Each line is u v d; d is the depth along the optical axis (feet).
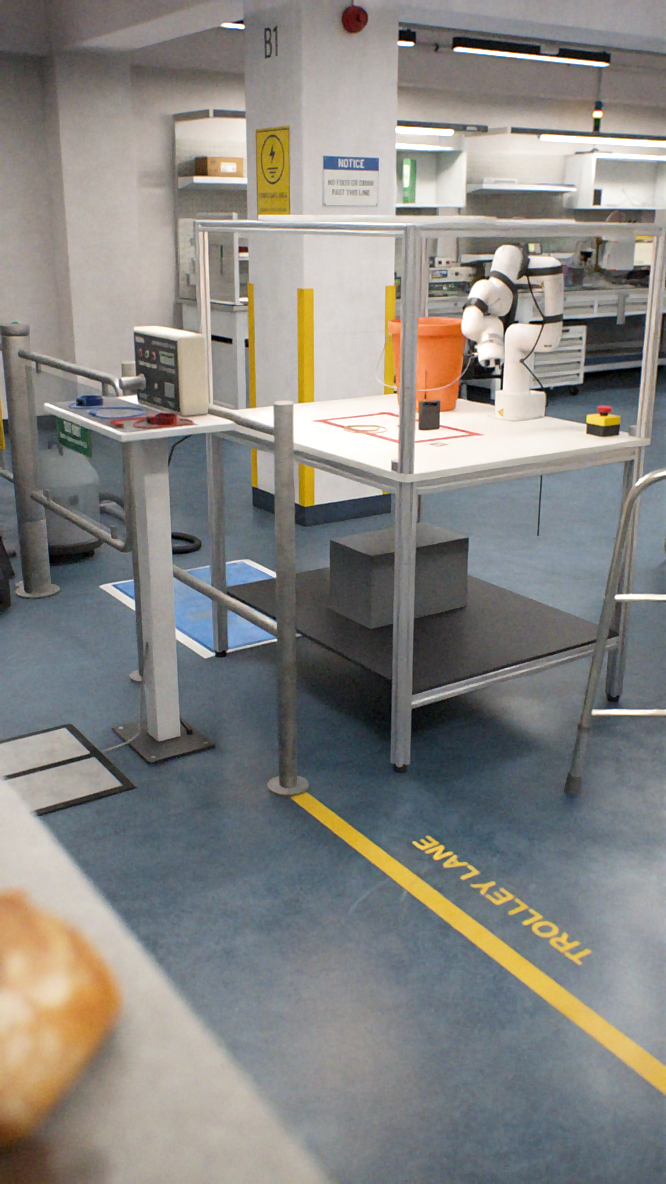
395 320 11.960
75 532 15.563
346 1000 7.013
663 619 13.659
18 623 13.418
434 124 26.780
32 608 13.928
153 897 8.058
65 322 24.635
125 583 14.821
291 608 9.045
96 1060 2.320
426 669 10.140
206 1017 6.858
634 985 7.162
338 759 10.111
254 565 15.648
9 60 22.927
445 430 10.807
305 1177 2.041
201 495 19.552
